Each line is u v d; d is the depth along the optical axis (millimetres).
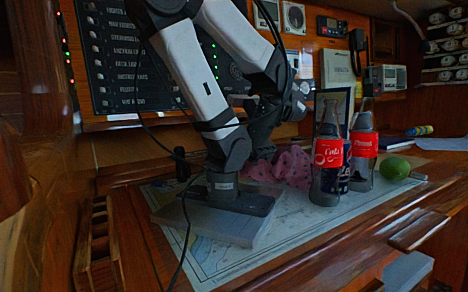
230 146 406
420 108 1212
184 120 627
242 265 301
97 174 770
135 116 573
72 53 501
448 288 808
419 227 396
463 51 963
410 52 1211
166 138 919
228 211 413
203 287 269
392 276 700
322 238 351
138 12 315
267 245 340
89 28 511
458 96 1077
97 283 183
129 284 279
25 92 246
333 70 896
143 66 573
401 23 1205
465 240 751
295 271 259
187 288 269
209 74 367
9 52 665
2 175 52
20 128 686
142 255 331
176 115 625
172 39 319
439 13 1009
